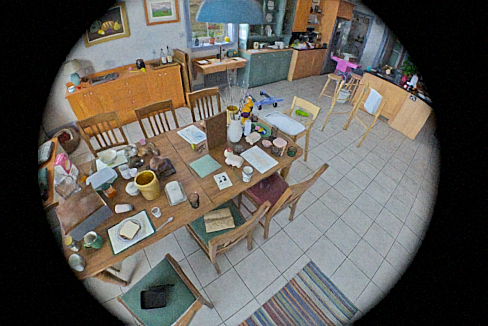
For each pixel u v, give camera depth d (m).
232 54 3.827
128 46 2.710
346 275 1.562
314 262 1.659
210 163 1.517
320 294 1.446
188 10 2.874
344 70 4.833
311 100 4.182
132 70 2.853
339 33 4.692
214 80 4.184
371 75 3.482
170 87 3.189
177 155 1.576
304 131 2.239
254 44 3.947
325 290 1.468
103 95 2.567
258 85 4.586
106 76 2.560
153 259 1.611
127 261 1.570
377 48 5.201
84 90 2.325
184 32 3.112
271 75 4.555
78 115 2.486
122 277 1.460
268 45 4.307
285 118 2.121
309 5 3.909
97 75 2.664
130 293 1.031
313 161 2.681
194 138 1.748
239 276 1.558
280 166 1.537
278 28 3.972
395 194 2.279
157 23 2.725
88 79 2.606
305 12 4.002
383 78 3.280
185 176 1.411
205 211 1.203
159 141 1.702
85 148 2.659
